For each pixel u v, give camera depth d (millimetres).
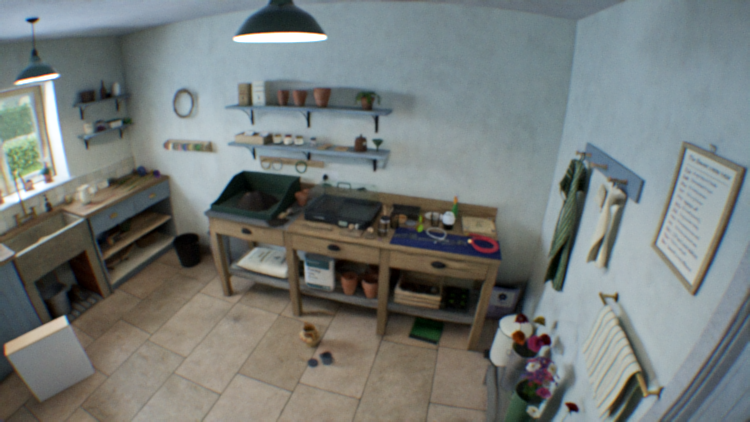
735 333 542
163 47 2750
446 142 2531
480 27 2143
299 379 2185
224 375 2125
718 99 668
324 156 2812
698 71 753
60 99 2298
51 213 2307
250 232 2543
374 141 2505
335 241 2391
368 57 2412
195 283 3068
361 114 2600
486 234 2417
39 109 2282
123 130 3109
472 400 2069
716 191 674
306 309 2891
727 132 637
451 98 2394
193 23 2591
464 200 2675
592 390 1213
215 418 1790
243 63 2646
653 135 1054
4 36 1395
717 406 1360
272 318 2743
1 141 1971
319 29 991
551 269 2022
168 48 2743
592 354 1141
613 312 1099
